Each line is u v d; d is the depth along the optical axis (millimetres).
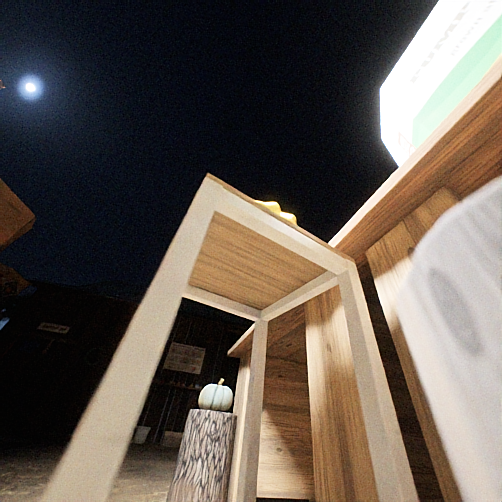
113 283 9200
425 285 157
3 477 1409
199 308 9051
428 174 465
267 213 472
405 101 586
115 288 8438
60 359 4530
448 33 507
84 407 4232
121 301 5435
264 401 1492
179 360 5252
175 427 4520
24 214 2459
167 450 3546
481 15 435
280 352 1588
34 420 3909
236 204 424
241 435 1249
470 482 125
